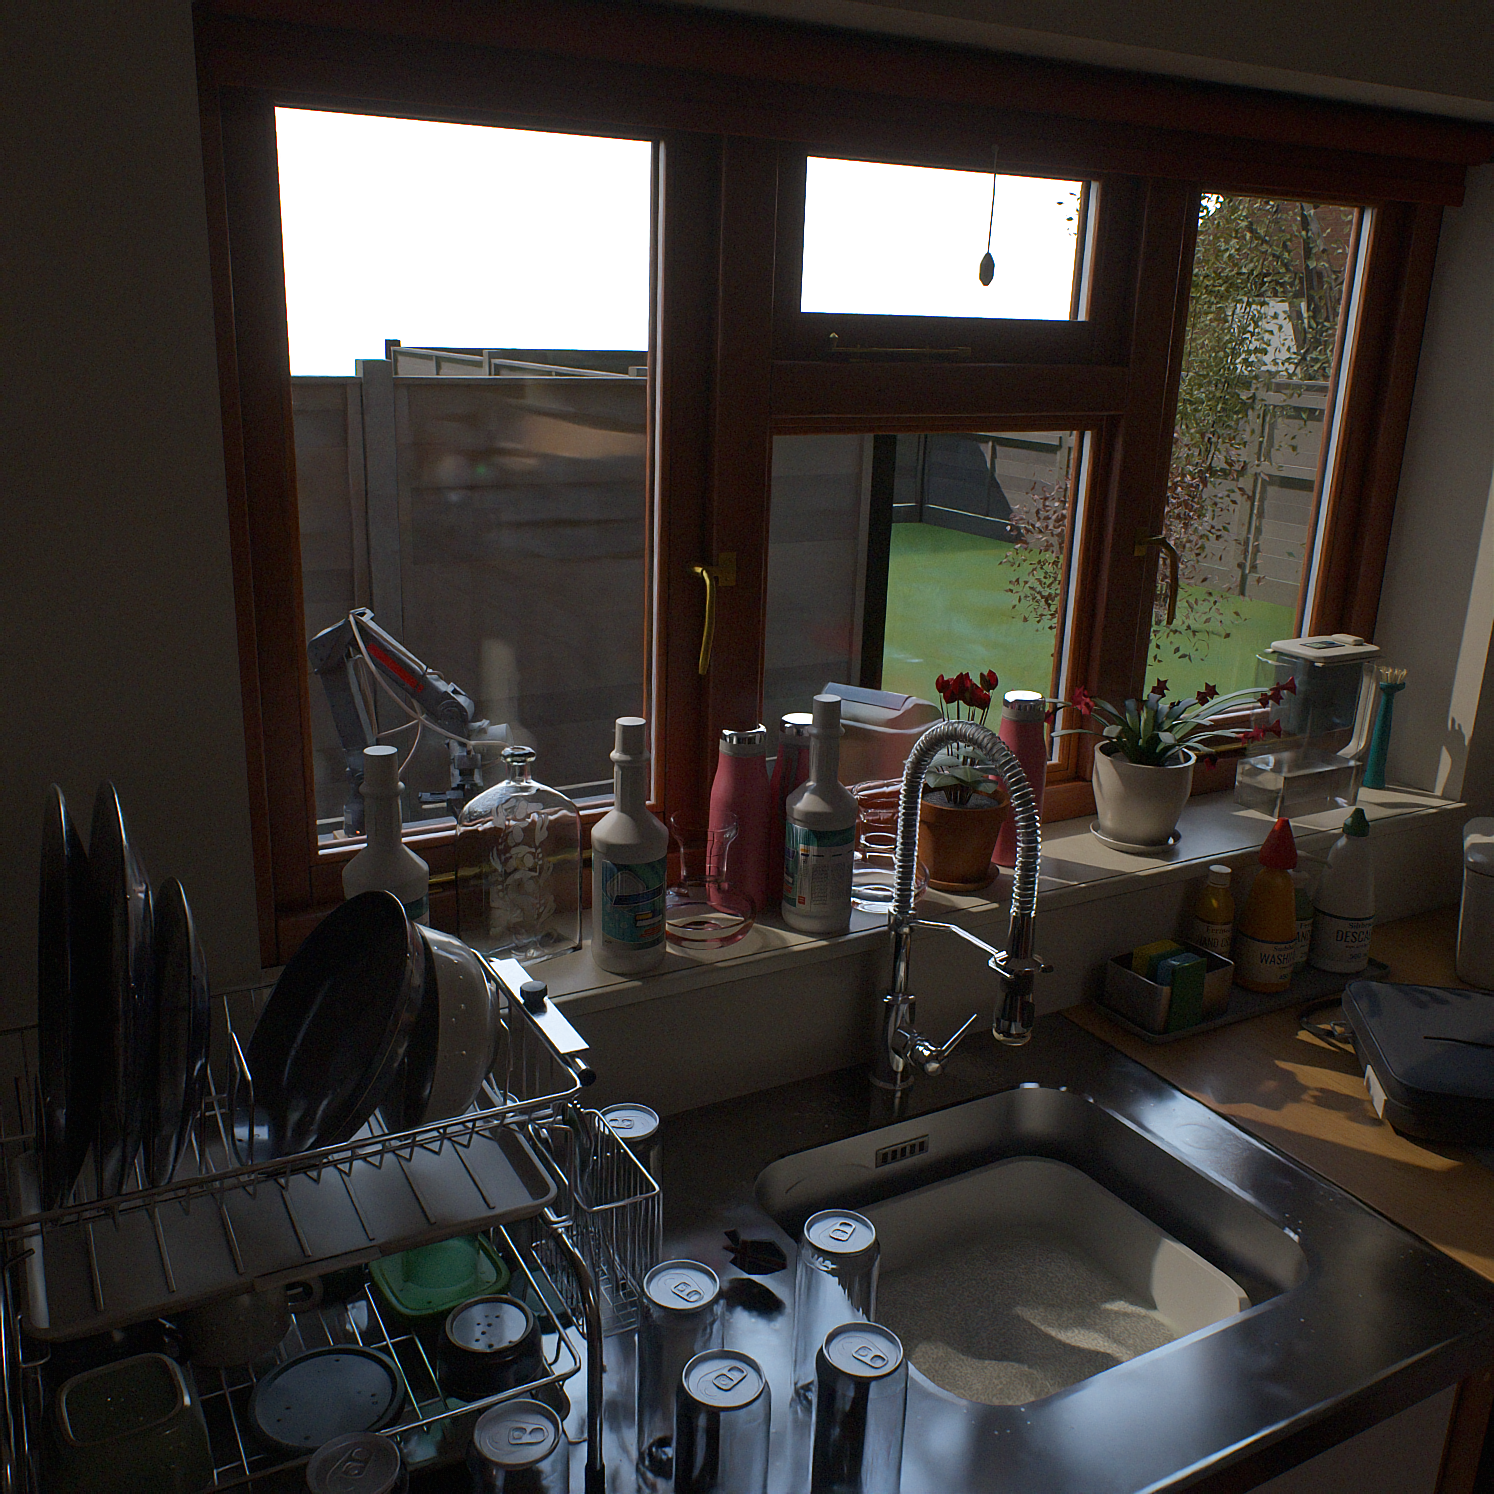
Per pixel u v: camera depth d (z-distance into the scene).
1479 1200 1.472
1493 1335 1.281
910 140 1.557
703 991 1.564
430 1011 1.113
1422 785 2.225
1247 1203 1.462
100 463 1.130
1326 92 1.764
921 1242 1.586
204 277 1.130
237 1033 1.313
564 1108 1.100
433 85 1.302
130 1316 0.886
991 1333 1.443
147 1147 0.996
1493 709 2.153
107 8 1.051
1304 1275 1.377
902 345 1.719
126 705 1.188
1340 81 1.682
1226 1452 1.133
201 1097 0.926
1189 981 1.773
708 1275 1.085
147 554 1.165
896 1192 1.610
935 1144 1.624
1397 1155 1.548
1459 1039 1.639
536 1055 1.066
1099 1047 1.760
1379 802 2.157
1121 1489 1.096
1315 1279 1.345
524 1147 1.070
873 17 1.405
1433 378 2.128
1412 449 2.172
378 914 1.063
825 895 1.623
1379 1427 1.261
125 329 1.113
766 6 1.370
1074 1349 1.442
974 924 1.718
